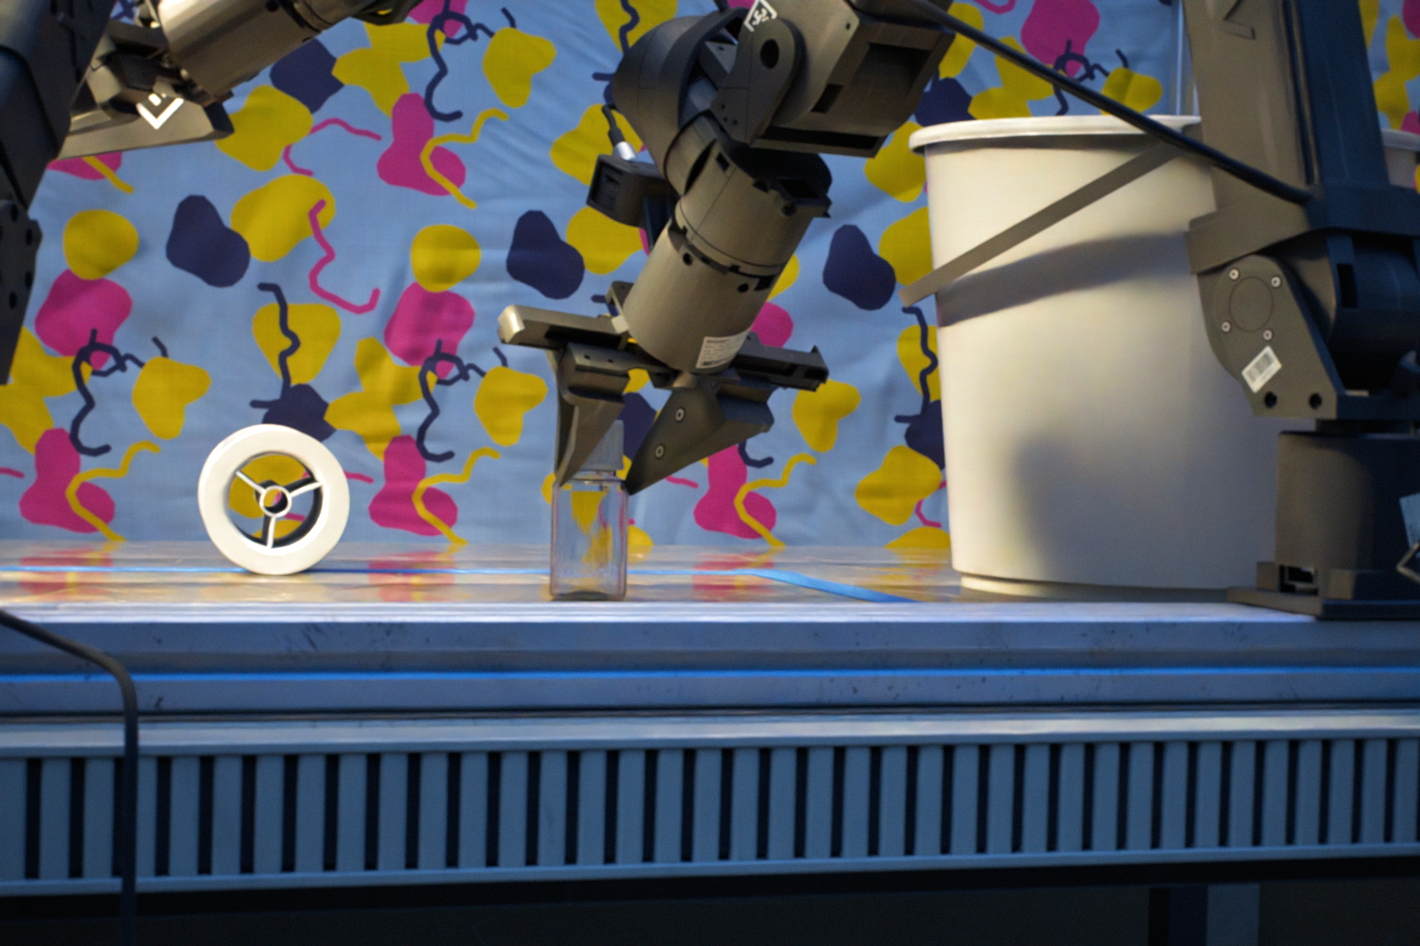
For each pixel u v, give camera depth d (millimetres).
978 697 985
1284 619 1021
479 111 1845
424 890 925
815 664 971
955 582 1607
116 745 853
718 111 1275
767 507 1916
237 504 1807
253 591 1406
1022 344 1501
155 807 859
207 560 1622
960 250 1535
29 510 1768
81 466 1776
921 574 1668
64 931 1909
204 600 1344
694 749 913
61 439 1772
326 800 877
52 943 1907
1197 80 1086
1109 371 1476
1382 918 2278
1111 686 1000
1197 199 1457
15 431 1763
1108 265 1470
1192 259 1078
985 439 1529
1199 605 1065
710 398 1381
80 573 1496
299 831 872
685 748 916
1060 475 1495
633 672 948
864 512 1937
